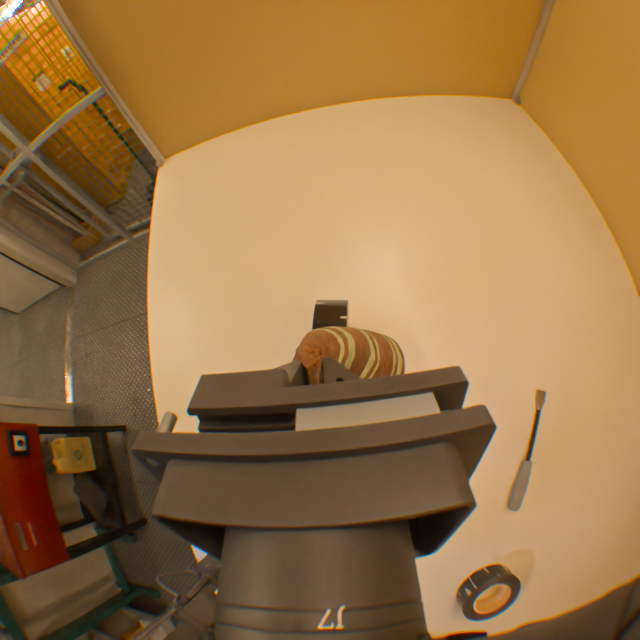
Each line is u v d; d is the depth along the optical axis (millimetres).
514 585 320
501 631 308
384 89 688
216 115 655
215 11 347
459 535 414
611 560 303
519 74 595
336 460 66
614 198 490
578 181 596
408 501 54
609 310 492
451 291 541
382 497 56
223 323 564
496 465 445
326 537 52
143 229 1567
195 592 259
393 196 610
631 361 450
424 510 51
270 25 427
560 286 521
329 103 717
